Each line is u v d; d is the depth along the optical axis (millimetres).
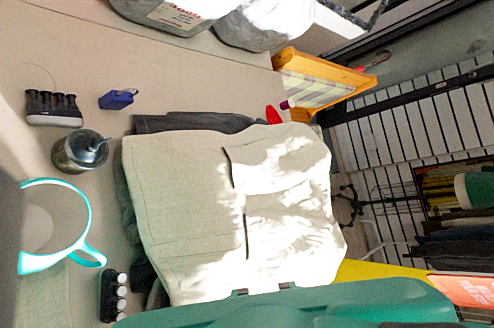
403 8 3051
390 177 3134
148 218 592
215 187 608
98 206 614
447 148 2796
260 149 751
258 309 136
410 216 3046
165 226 594
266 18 935
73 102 612
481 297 1152
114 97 624
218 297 596
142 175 608
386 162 3073
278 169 773
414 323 133
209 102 890
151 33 840
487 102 2637
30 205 528
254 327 121
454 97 2745
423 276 1201
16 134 552
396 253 3136
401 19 3062
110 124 668
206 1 766
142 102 734
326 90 1690
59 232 526
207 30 1000
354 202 2936
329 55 3472
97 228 605
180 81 831
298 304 205
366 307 167
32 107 561
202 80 890
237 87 994
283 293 226
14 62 576
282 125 864
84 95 645
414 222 3029
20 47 588
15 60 578
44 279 533
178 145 625
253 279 637
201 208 599
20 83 574
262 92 1085
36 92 576
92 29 691
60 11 686
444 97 2785
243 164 662
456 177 2461
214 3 775
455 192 2376
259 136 778
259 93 1072
